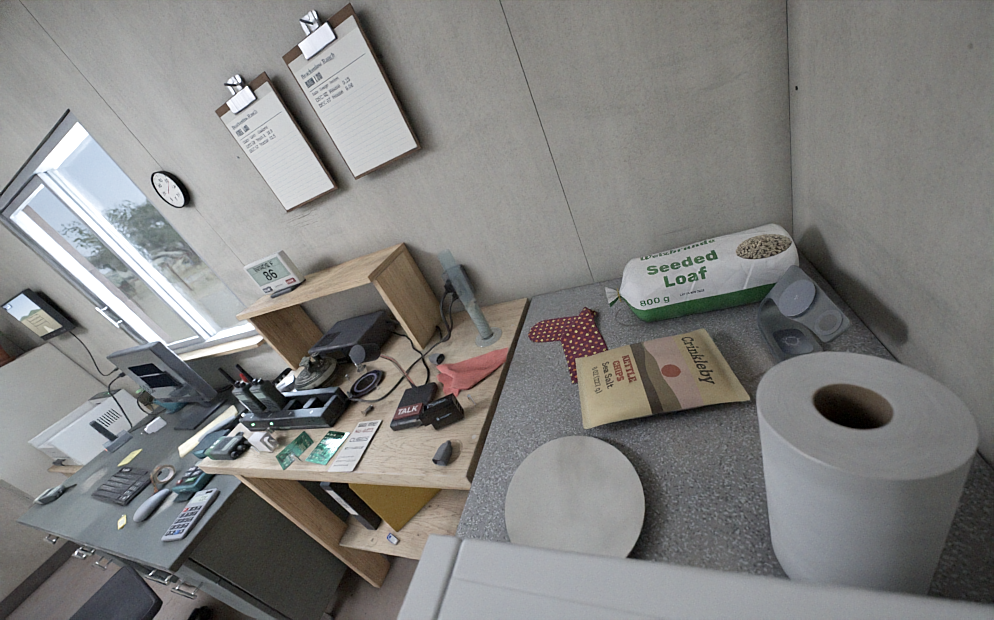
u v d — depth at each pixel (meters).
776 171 0.716
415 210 0.997
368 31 0.772
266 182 1.048
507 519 0.510
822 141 0.563
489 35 0.716
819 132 0.567
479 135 0.833
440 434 0.733
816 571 0.310
